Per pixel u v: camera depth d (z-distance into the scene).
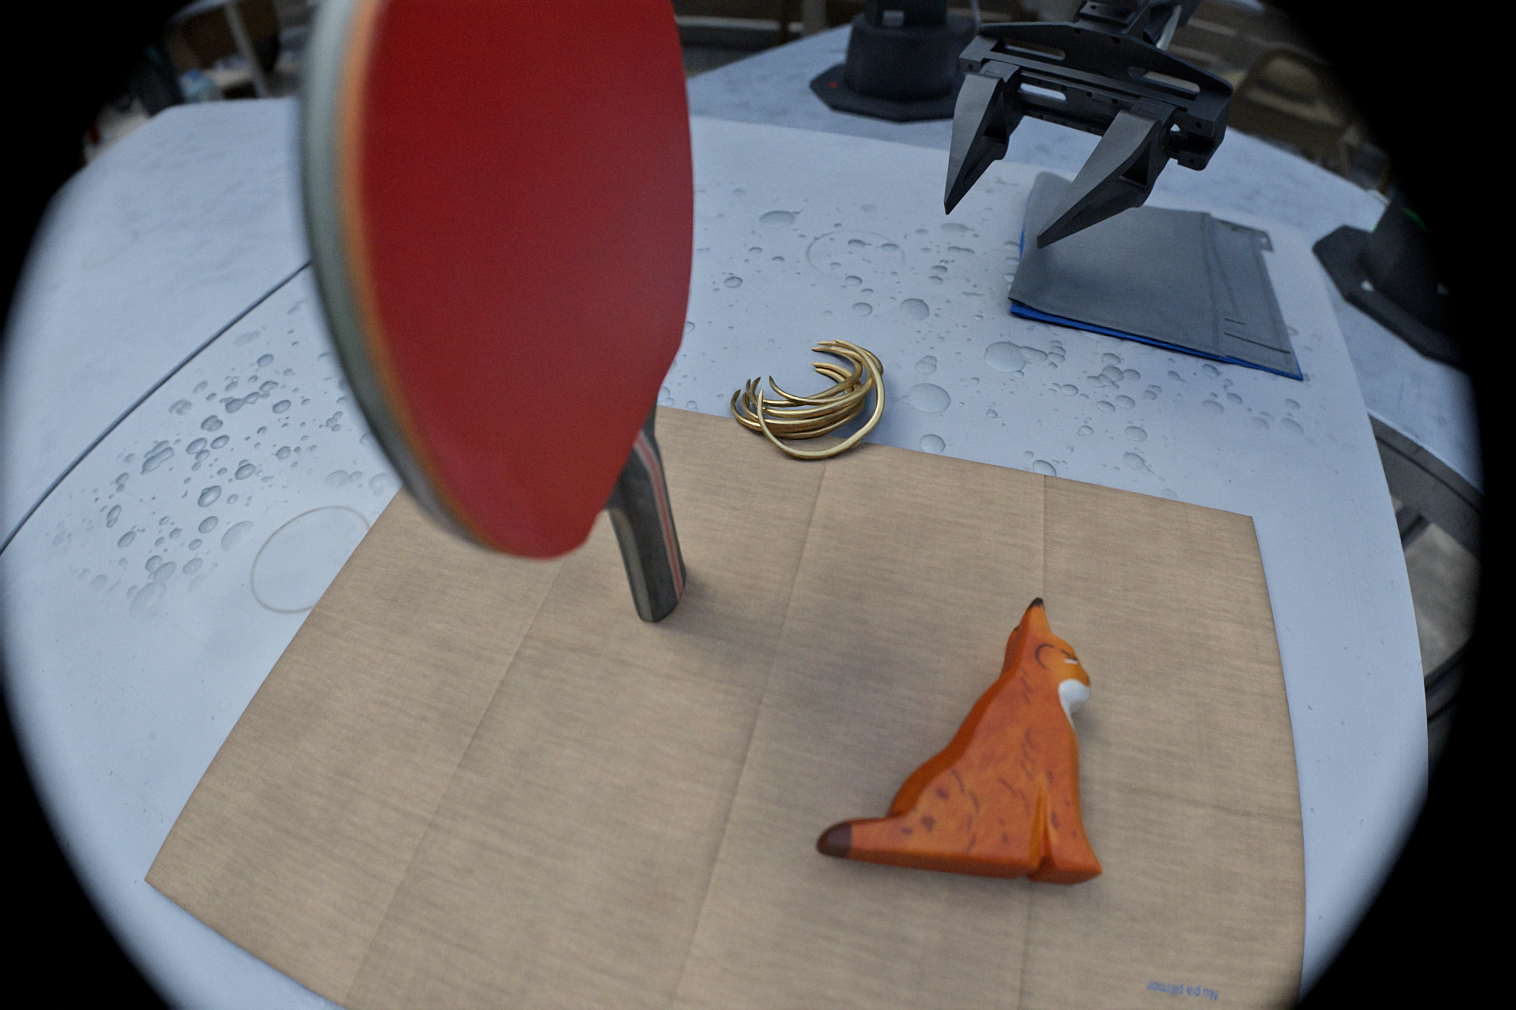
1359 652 0.254
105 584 0.305
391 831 0.227
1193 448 0.331
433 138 0.093
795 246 0.465
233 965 0.199
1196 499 0.310
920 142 0.673
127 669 0.274
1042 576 0.282
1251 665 0.250
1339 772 0.224
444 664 0.268
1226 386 0.360
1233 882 0.201
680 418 0.353
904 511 0.308
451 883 0.216
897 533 0.300
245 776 0.239
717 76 0.826
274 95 3.177
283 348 0.422
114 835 0.226
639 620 0.278
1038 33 0.329
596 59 0.134
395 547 0.307
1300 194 0.610
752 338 0.401
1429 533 1.141
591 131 0.140
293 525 0.325
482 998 0.193
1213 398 0.354
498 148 0.109
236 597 0.298
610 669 0.264
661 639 0.272
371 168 0.083
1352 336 0.459
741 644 0.269
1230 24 2.124
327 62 0.078
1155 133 0.289
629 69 0.151
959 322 0.403
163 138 0.769
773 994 0.193
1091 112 0.337
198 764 0.247
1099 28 0.303
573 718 0.252
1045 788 0.202
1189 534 0.292
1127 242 0.443
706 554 0.297
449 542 0.308
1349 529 0.294
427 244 0.097
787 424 0.330
